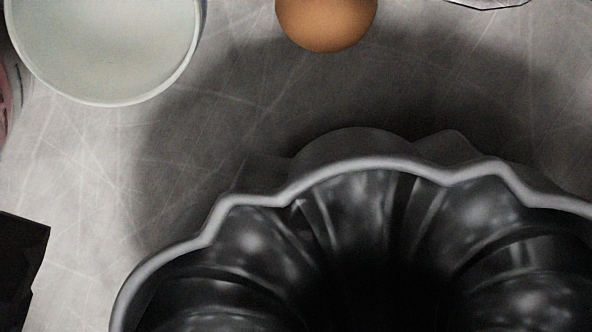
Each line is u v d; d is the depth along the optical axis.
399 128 0.428
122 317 0.353
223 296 0.456
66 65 0.391
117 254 0.456
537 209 0.424
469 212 0.441
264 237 0.444
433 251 0.442
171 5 0.396
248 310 0.455
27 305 0.097
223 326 0.465
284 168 0.378
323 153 0.360
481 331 0.461
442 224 0.441
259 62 0.414
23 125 0.427
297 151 0.433
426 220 0.436
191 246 0.340
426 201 0.435
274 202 0.333
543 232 0.438
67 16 0.397
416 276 0.434
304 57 0.413
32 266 0.090
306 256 0.439
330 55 0.413
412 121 0.426
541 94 0.421
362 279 0.429
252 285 0.453
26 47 0.369
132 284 0.347
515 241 0.448
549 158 0.434
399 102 0.422
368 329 0.403
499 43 0.411
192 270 0.441
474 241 0.443
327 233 0.437
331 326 0.414
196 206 0.395
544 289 0.456
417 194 0.437
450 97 0.421
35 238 0.090
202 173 0.437
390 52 0.412
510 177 0.331
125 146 0.432
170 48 0.398
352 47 0.411
